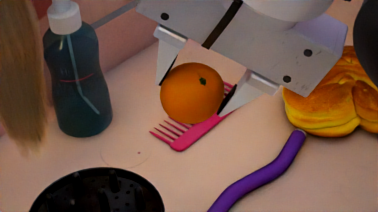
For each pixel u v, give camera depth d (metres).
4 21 0.711
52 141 0.951
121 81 1.023
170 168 0.904
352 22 1.081
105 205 0.784
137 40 1.051
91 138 0.950
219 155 0.914
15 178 0.910
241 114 0.962
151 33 1.063
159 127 0.955
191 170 0.900
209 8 0.566
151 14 0.586
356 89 0.913
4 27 0.712
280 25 0.544
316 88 0.912
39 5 0.930
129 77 1.028
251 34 0.572
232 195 0.848
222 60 1.039
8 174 0.915
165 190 0.880
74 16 0.863
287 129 0.937
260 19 0.537
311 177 0.878
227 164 0.903
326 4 0.523
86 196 0.806
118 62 1.045
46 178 0.906
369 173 0.876
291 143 0.896
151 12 0.585
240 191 0.854
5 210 0.874
